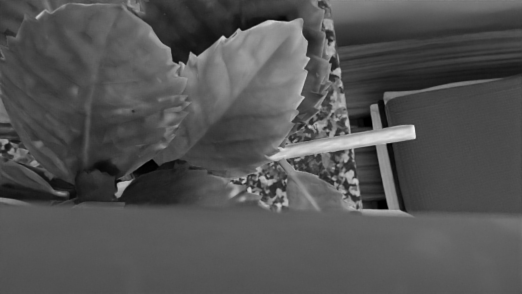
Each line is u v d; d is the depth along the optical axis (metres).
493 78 0.980
